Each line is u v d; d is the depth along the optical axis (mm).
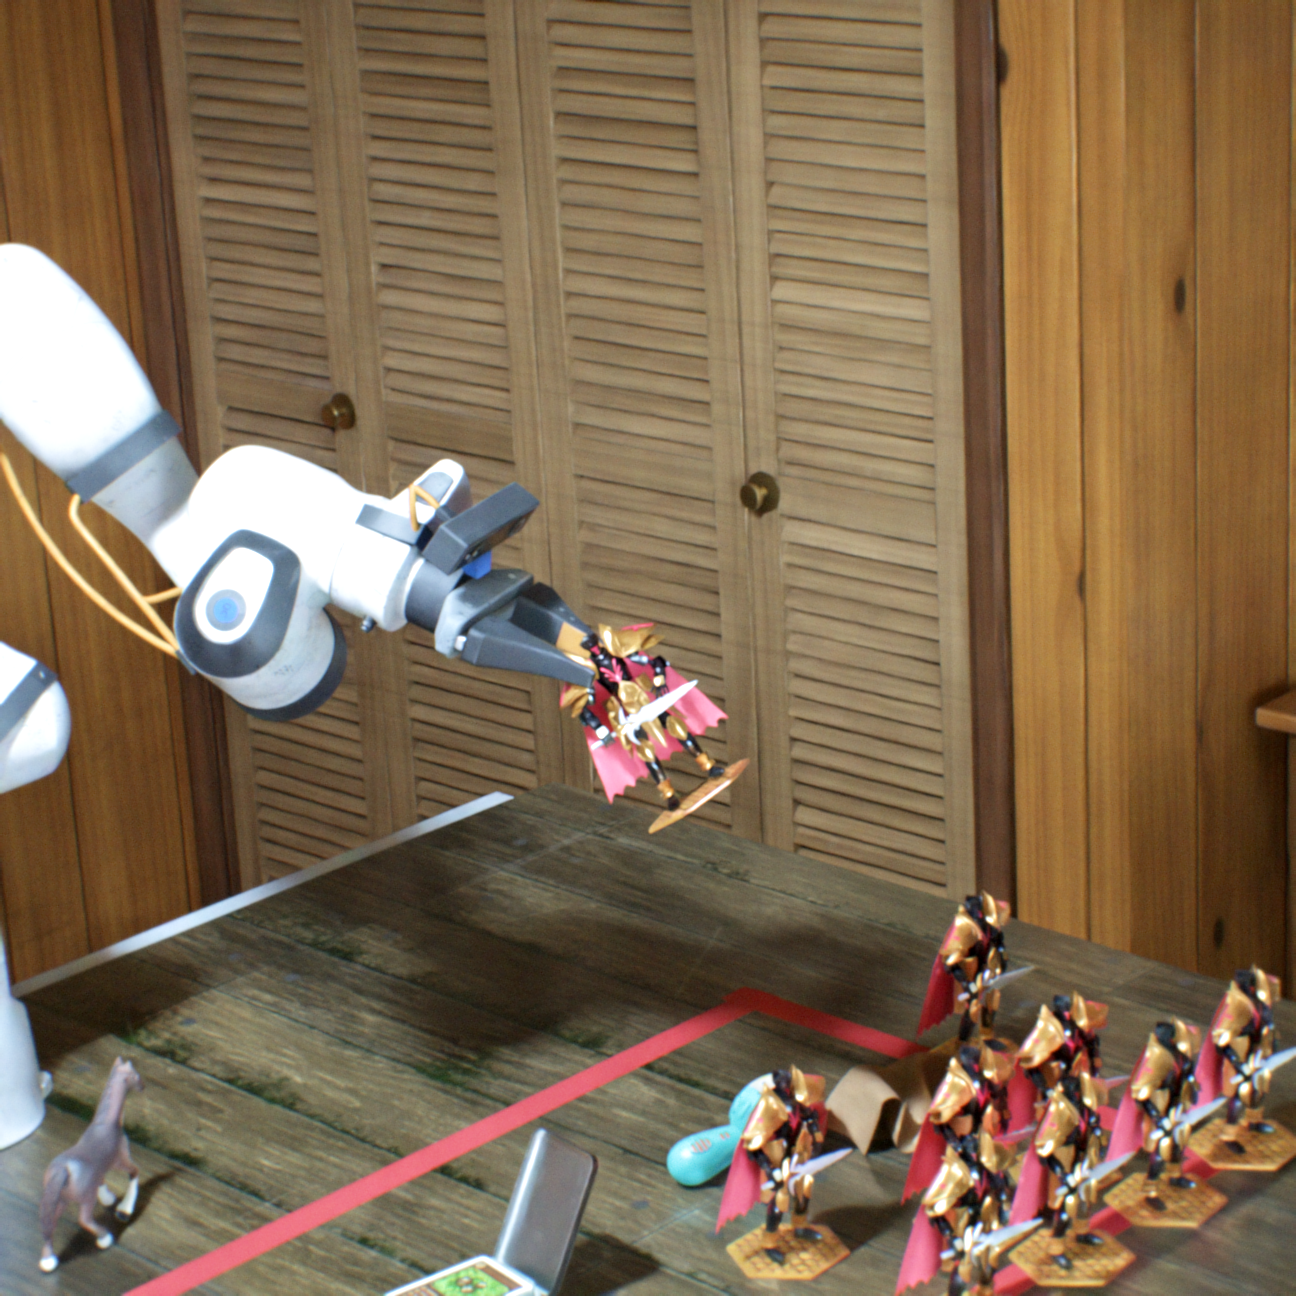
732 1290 2485
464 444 4538
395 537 2520
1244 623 4050
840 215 4022
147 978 3070
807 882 3204
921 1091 2714
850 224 4007
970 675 4041
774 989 2979
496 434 4491
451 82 4391
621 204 4233
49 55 4729
